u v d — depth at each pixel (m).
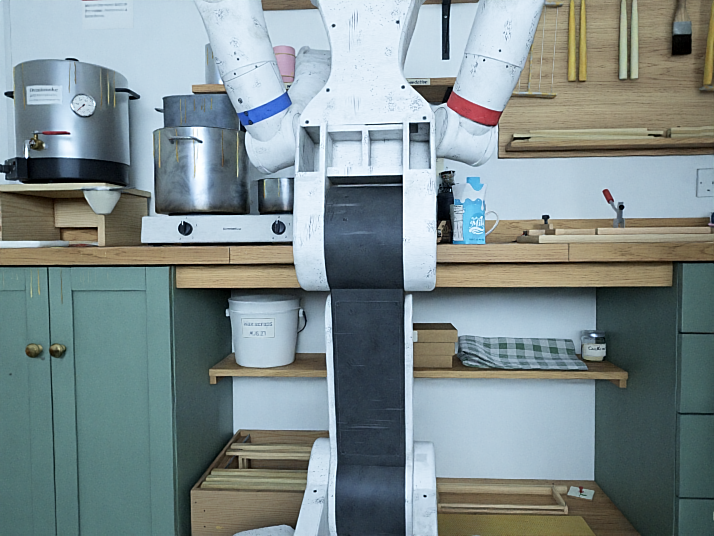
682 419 1.273
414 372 1.585
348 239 0.782
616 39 1.731
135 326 1.359
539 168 1.783
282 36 1.820
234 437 1.791
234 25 0.873
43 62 1.524
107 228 1.558
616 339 1.623
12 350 1.383
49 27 1.871
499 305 1.810
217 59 0.898
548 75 1.749
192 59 1.843
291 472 1.518
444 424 1.839
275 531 1.055
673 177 1.756
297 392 1.868
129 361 1.364
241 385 1.880
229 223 1.403
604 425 1.717
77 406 1.378
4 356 1.385
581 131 1.701
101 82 1.587
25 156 1.453
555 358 1.651
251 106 0.898
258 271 1.364
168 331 1.345
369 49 0.826
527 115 1.759
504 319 1.811
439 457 1.845
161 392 1.353
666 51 1.722
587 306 1.791
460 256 1.265
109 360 1.367
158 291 1.343
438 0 1.751
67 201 1.805
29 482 1.395
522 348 1.686
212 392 1.659
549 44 1.745
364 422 0.882
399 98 0.816
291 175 1.838
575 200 1.780
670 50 1.721
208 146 1.420
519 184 1.789
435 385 1.836
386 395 0.867
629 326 1.535
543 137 1.710
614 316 1.636
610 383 1.669
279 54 1.657
